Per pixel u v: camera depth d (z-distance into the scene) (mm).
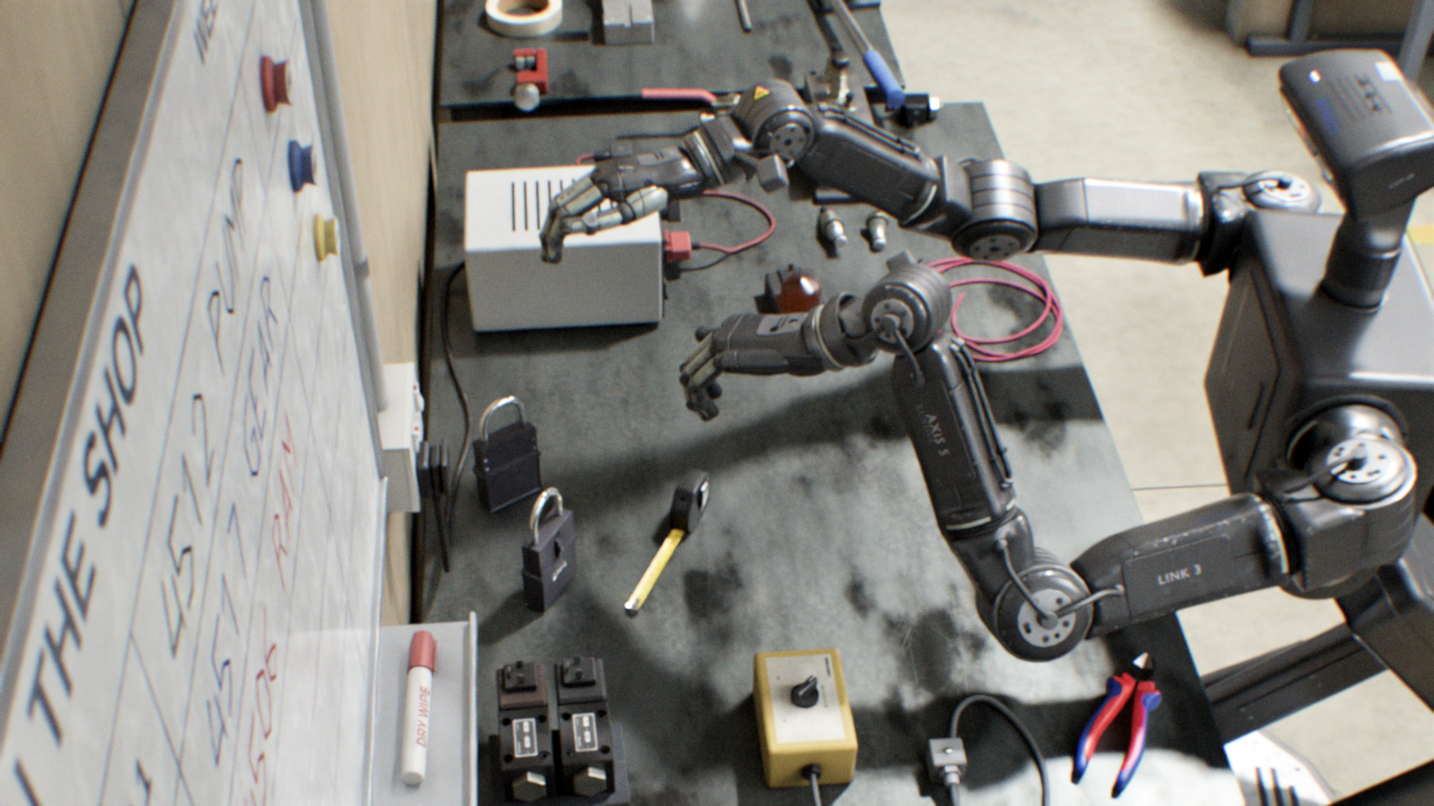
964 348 1453
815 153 1643
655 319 1976
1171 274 3568
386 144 1732
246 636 825
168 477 684
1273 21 4162
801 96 2385
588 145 2249
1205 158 3869
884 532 1766
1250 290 1701
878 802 1539
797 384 1922
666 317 2002
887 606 1697
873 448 1851
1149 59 4167
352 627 1199
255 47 924
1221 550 1510
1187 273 3571
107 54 666
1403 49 3580
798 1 2515
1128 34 4249
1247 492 1549
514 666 1523
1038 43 4210
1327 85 1483
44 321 560
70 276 577
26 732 493
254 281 894
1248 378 1702
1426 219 3722
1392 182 1429
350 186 1325
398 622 1614
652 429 1871
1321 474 1492
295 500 989
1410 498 1495
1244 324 1721
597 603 1699
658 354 1957
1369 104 1450
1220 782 1554
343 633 1153
